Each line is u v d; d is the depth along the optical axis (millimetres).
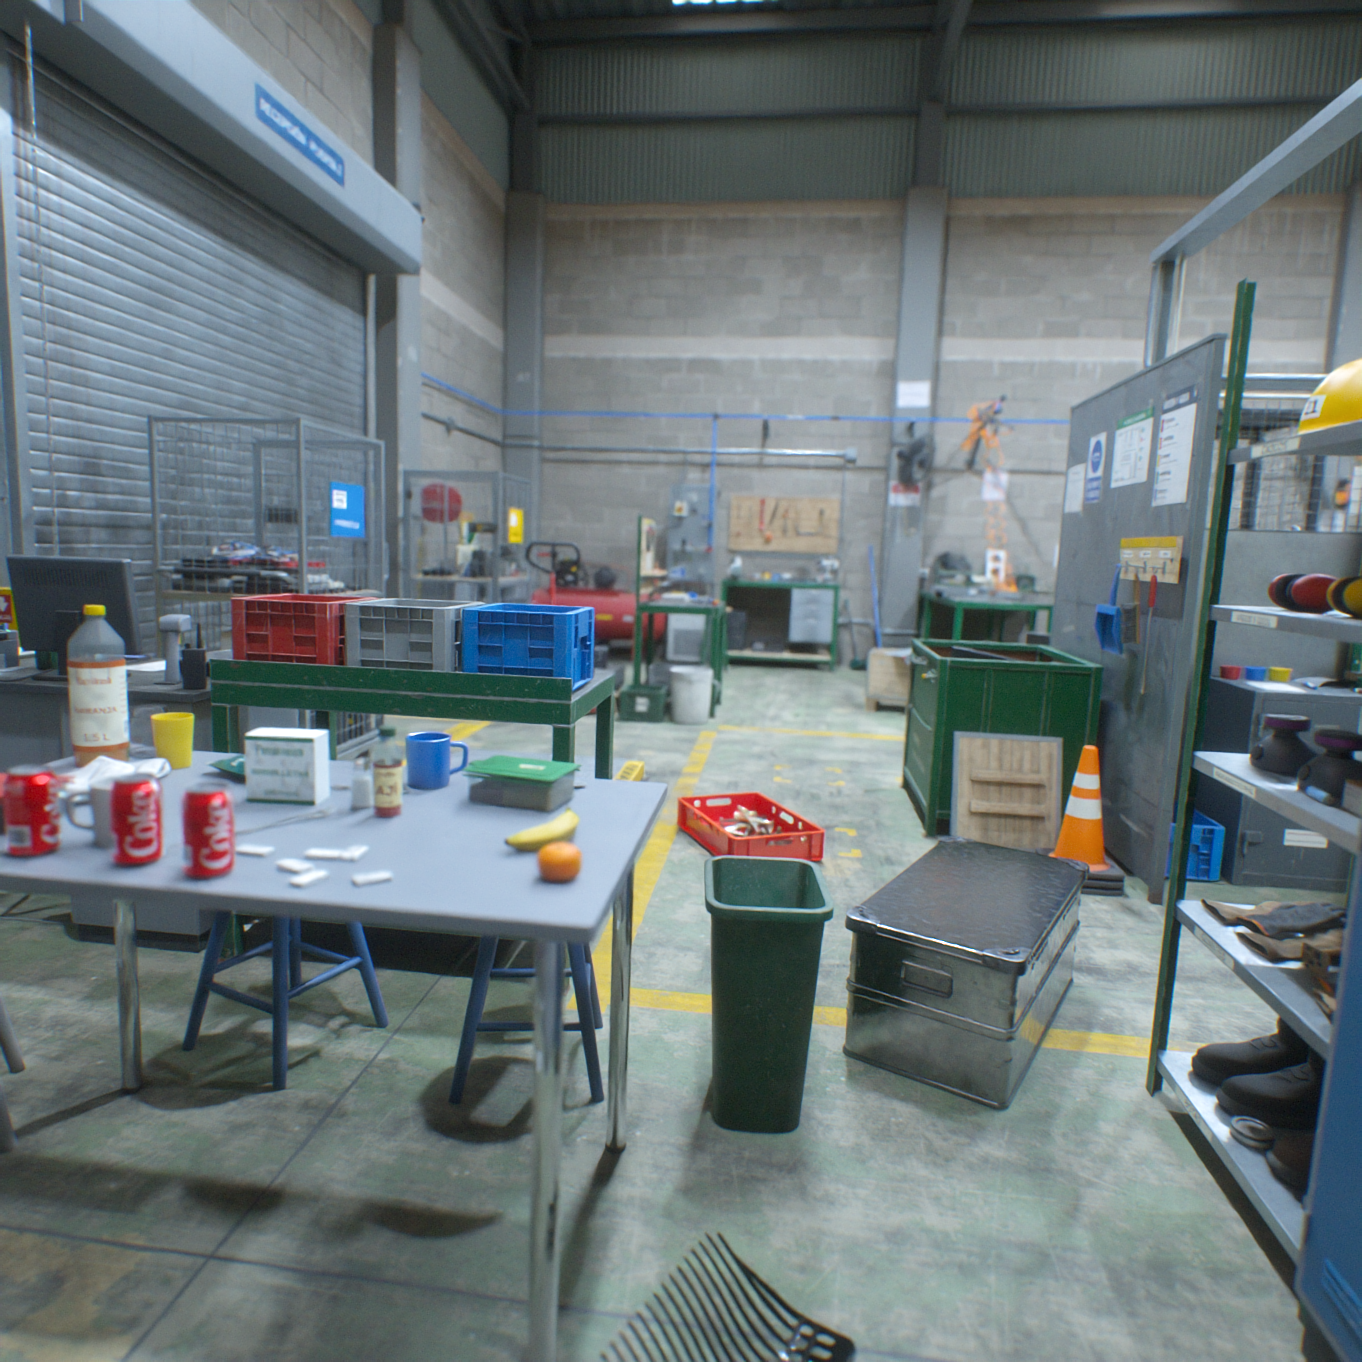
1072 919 2515
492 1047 2188
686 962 2673
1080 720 3801
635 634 6536
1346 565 3714
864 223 9293
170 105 4012
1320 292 8815
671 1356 1368
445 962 2620
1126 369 9135
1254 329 8933
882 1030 2146
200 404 4753
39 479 3765
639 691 6267
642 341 9741
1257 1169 1685
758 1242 1599
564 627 2385
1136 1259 1589
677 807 4267
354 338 6353
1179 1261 1588
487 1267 1524
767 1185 1744
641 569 6545
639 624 6522
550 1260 1243
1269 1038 1968
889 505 9413
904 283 9119
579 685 2516
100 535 4113
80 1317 1401
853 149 9211
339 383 6177
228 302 4940
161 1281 1474
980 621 9639
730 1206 1685
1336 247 8749
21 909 2881
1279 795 1629
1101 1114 2004
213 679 2474
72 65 3697
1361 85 2345
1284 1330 1451
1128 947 2883
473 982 1978
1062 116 8912
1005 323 9235
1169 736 3183
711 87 9305
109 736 1758
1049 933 2154
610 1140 1820
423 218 6972
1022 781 3766
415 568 7238
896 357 9242
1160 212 8912
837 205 9304
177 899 1187
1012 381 9297
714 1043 1900
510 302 9673
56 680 2611
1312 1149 1645
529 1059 2143
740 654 9408
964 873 2485
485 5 8665
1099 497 4033
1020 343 9235
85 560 2587
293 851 1339
